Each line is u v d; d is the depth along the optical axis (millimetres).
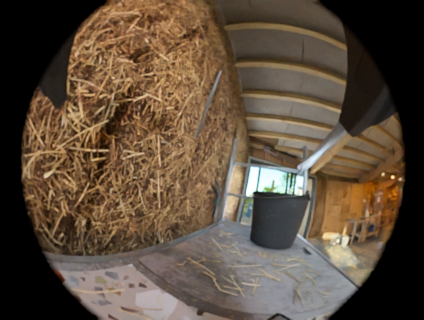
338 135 286
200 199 858
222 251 337
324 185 3288
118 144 298
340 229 2415
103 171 251
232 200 2575
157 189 437
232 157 1041
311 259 231
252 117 2315
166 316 54
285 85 1441
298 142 2644
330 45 418
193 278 172
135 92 305
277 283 153
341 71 633
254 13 546
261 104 2027
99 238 202
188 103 568
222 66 936
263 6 397
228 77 1110
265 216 430
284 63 1063
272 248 372
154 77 326
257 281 173
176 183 562
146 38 199
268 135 2706
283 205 393
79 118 133
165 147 461
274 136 2652
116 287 67
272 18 533
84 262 64
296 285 125
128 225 316
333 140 329
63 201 113
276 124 2381
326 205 3072
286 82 1381
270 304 88
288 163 3343
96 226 205
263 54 1111
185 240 382
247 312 78
